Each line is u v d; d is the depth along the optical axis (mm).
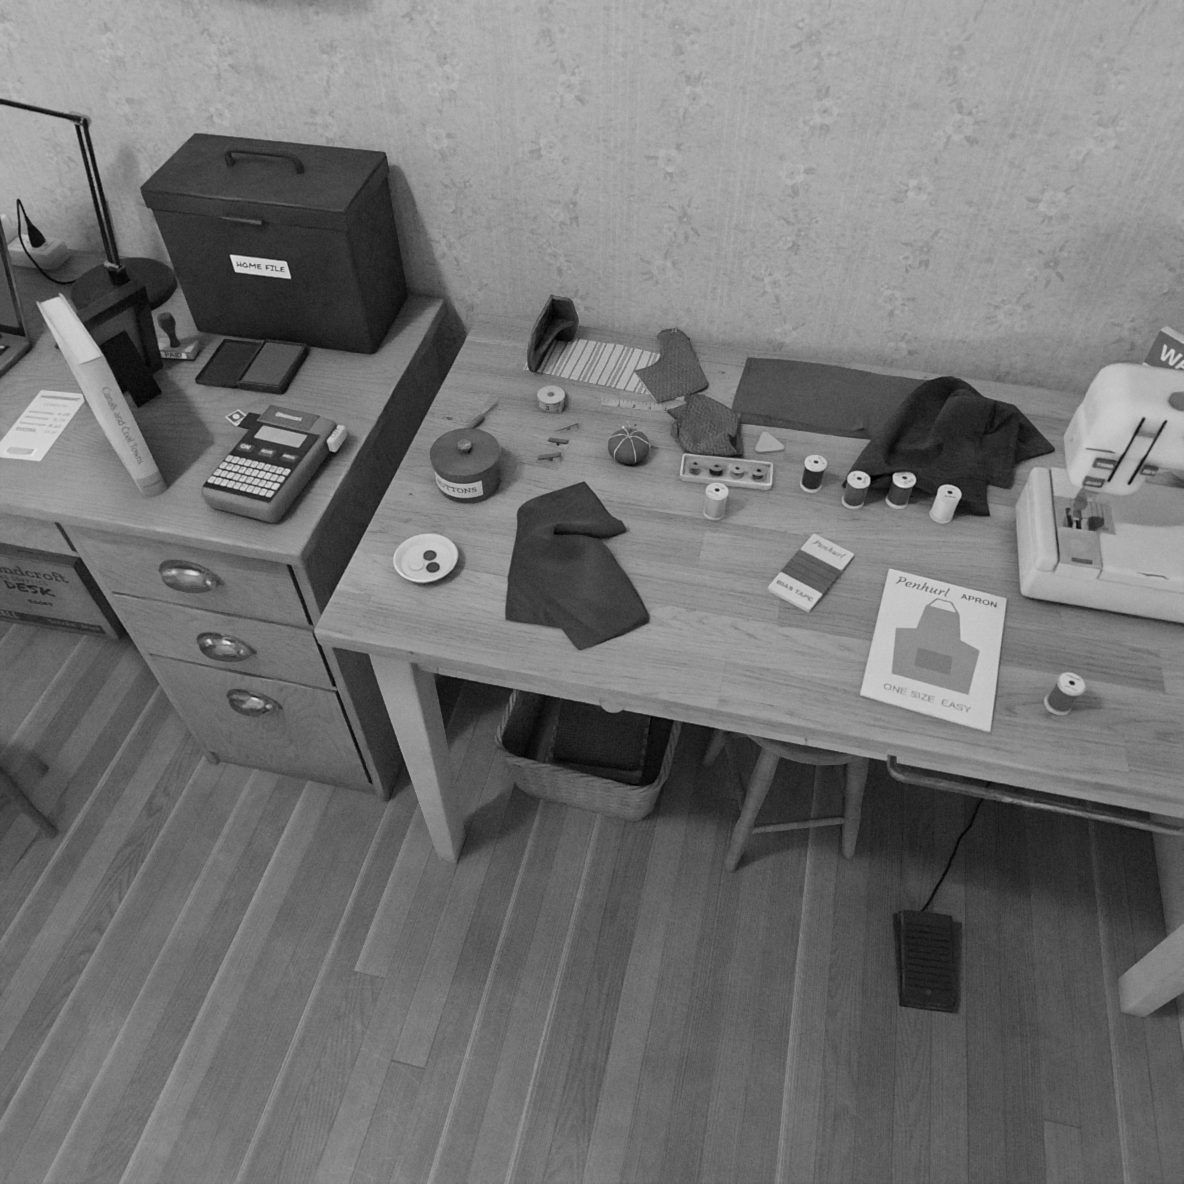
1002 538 1308
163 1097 1551
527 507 1333
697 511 1343
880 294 1487
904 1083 1558
